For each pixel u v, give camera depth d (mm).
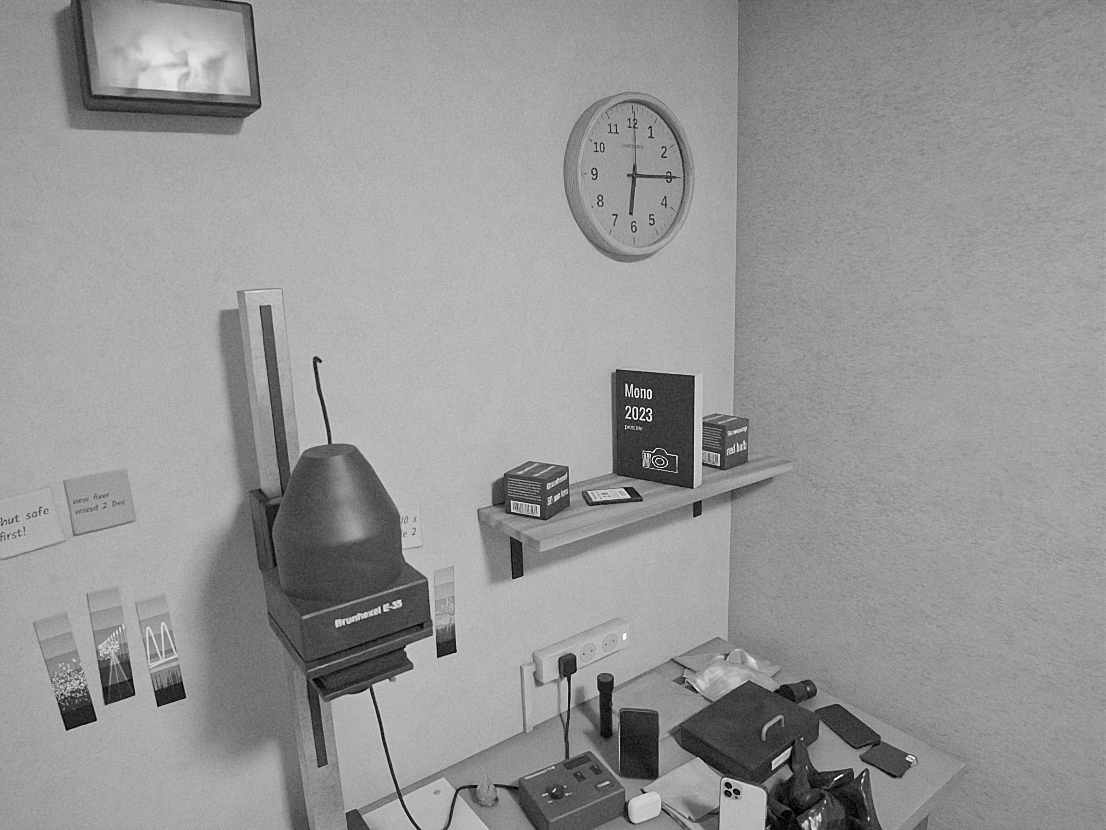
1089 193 1061
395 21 1093
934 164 1241
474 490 1313
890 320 1354
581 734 1453
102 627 984
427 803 1249
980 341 1227
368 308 1142
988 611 1284
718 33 1490
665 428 1396
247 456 1068
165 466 1003
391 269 1155
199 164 968
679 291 1539
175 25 848
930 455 1331
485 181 1228
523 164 1266
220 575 1071
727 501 1745
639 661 1650
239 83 900
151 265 954
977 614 1301
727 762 1310
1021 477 1205
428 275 1194
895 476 1394
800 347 1526
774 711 1420
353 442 1163
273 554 966
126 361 954
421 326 1201
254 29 903
